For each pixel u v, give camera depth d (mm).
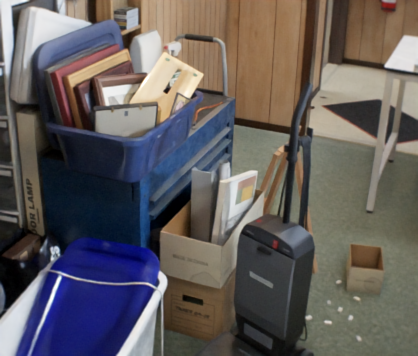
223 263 2381
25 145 2473
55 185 2489
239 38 4495
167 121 2286
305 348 2545
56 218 2560
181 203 2930
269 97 4585
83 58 2391
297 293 2228
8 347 2042
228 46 4554
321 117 4966
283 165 2903
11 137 2463
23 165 2520
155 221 3035
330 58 6375
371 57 6282
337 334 2624
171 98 2514
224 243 2349
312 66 4404
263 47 4449
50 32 2408
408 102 5370
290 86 4484
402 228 3428
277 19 4323
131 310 2366
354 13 6172
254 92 4617
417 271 3047
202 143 2824
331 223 3473
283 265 2165
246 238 2266
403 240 3313
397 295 2870
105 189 2392
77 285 2398
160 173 2464
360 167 4139
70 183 2452
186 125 2527
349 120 4893
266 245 2211
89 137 2166
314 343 2573
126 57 2594
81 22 2596
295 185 3886
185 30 3866
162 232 2416
